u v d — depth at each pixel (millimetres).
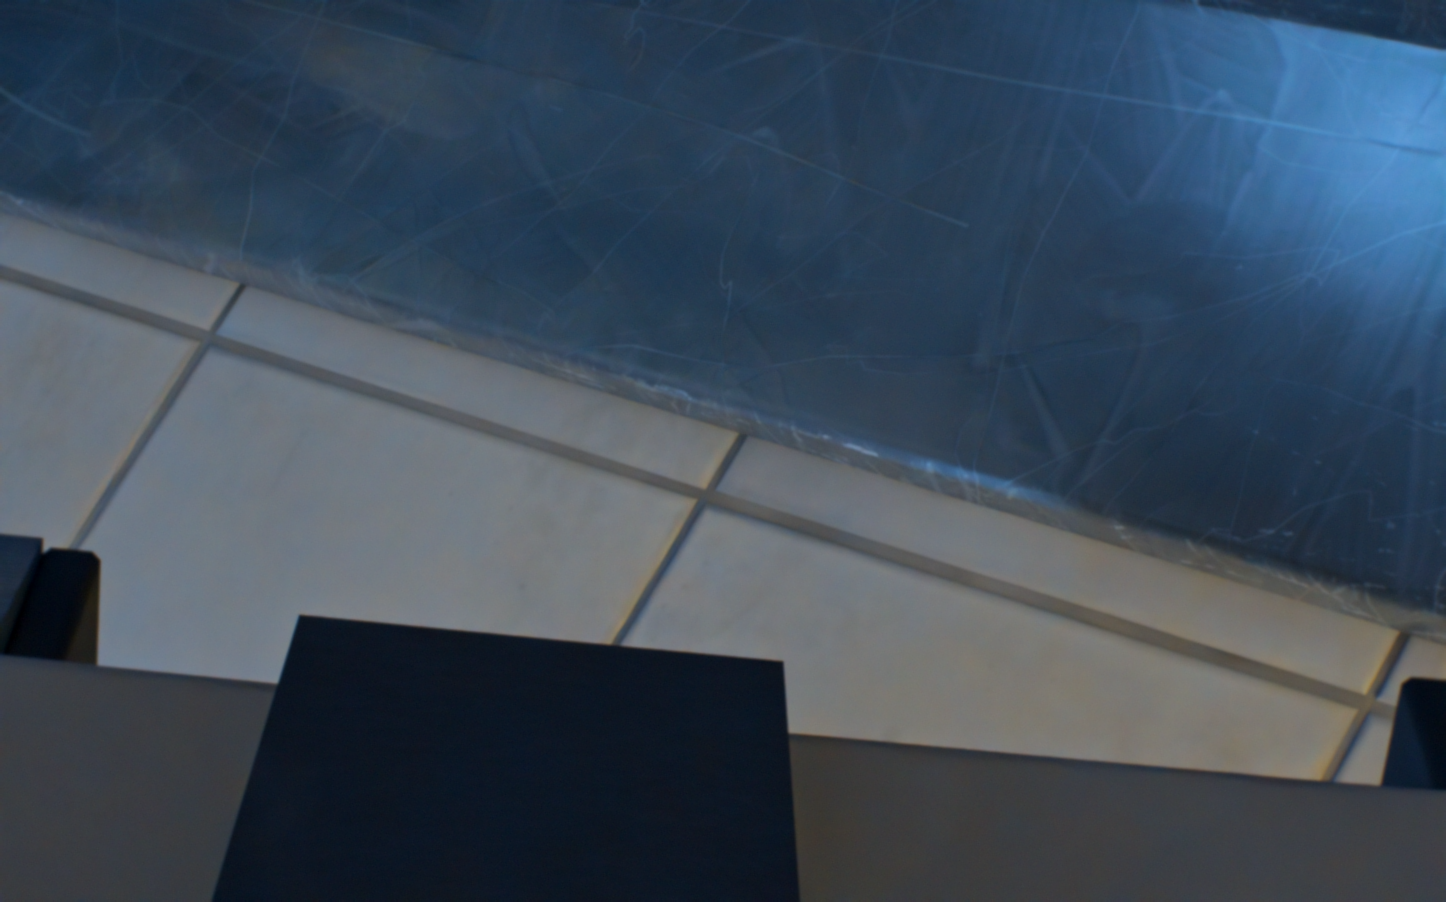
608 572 713
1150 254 665
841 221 710
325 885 51
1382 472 614
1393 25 658
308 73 819
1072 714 639
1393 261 636
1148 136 681
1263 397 635
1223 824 61
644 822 55
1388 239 639
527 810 55
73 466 812
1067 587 654
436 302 756
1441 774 119
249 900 51
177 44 851
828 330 696
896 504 685
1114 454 645
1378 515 609
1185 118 679
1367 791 62
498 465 744
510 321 742
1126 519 637
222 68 837
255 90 826
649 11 771
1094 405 653
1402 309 630
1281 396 633
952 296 684
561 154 761
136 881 56
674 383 710
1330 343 634
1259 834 61
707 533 705
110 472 805
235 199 808
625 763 57
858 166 715
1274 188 659
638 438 728
